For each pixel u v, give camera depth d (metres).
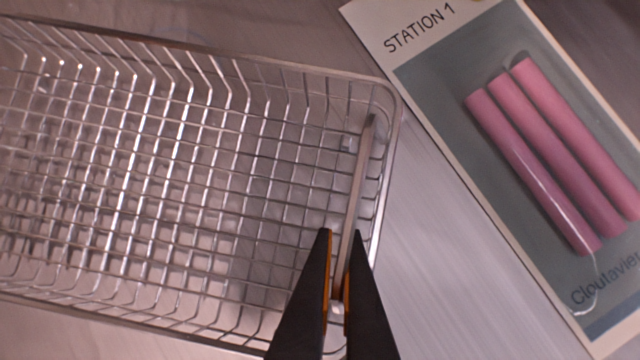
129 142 0.260
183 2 0.275
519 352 0.233
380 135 0.183
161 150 0.259
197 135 0.259
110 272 0.247
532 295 0.238
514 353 0.233
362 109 0.259
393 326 0.237
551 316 0.236
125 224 0.252
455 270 0.242
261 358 0.180
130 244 0.240
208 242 0.248
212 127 0.248
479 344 0.235
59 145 0.261
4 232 0.253
